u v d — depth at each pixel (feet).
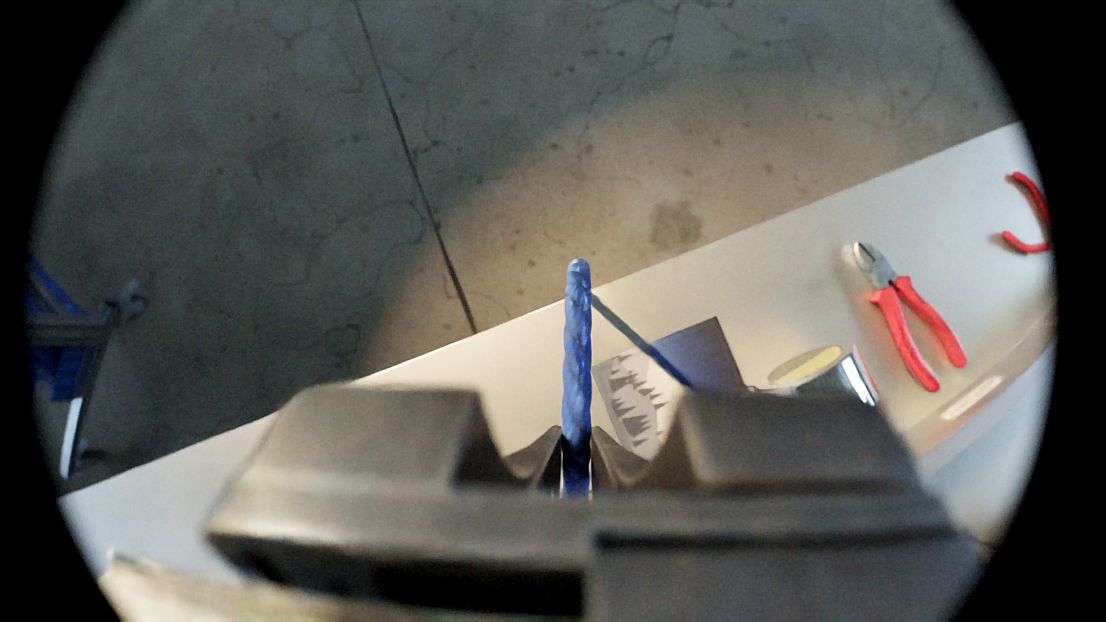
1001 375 1.169
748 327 1.341
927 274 1.290
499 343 1.413
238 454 1.487
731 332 1.345
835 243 1.324
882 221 1.311
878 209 1.314
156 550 1.512
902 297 1.275
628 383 1.360
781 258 1.339
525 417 1.395
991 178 1.274
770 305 1.337
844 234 1.322
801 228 1.336
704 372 1.339
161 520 1.513
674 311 1.364
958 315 1.274
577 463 0.466
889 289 1.255
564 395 0.458
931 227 1.294
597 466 0.388
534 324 1.404
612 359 1.367
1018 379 1.094
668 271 1.371
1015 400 1.093
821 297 1.322
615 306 1.382
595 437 0.420
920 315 1.277
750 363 1.336
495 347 1.413
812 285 1.327
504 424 1.401
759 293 1.342
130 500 1.531
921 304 1.244
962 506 1.244
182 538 1.501
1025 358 1.138
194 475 1.503
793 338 1.326
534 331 1.403
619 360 1.365
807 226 1.335
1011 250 1.259
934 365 1.277
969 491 1.244
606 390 1.365
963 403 1.192
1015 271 1.255
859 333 1.306
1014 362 1.170
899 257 1.302
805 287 1.328
